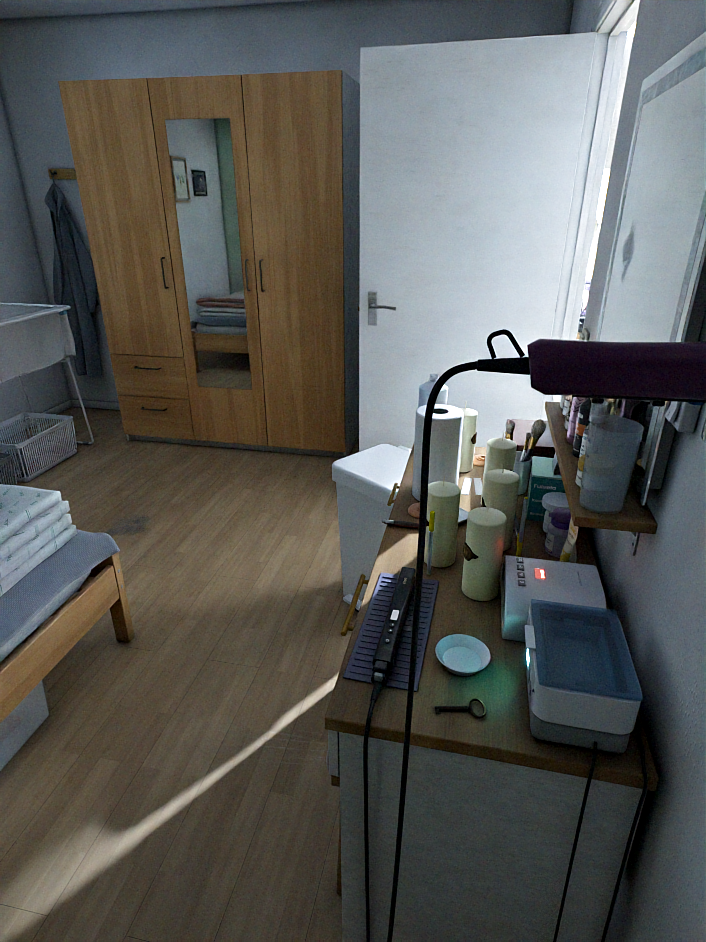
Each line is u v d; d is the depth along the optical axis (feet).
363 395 9.425
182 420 12.263
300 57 10.807
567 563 3.580
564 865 2.960
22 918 4.371
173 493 10.546
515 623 3.295
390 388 9.278
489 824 2.959
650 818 2.760
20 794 5.252
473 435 5.279
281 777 5.365
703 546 2.402
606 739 2.616
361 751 2.947
